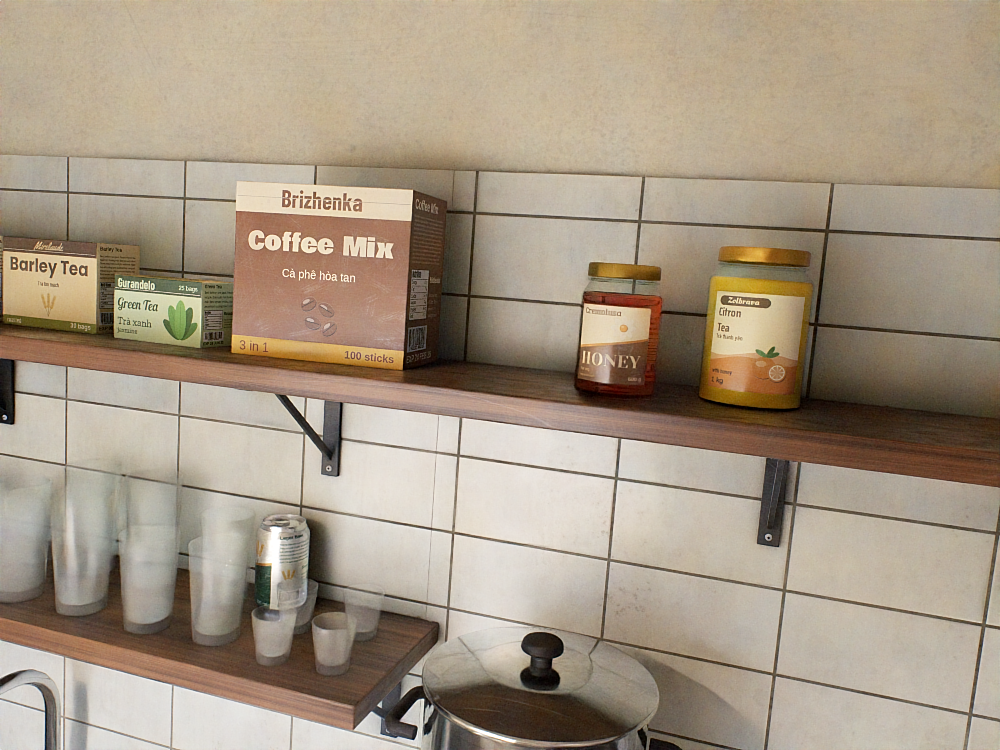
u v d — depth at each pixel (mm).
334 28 1043
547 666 815
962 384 855
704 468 944
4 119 1218
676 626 972
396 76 1023
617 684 804
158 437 1176
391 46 1022
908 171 860
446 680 796
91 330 1021
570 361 981
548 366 989
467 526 1042
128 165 1147
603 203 951
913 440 674
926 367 864
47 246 1031
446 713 748
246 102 1091
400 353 880
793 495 917
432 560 1061
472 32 988
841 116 874
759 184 897
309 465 1104
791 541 923
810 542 916
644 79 933
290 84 1069
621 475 975
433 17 1001
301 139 1072
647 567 976
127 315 986
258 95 1085
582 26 948
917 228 854
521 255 987
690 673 972
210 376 863
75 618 1000
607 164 954
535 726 727
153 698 1223
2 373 1244
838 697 923
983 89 832
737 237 909
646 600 980
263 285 910
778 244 897
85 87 1168
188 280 961
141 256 1155
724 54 904
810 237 887
